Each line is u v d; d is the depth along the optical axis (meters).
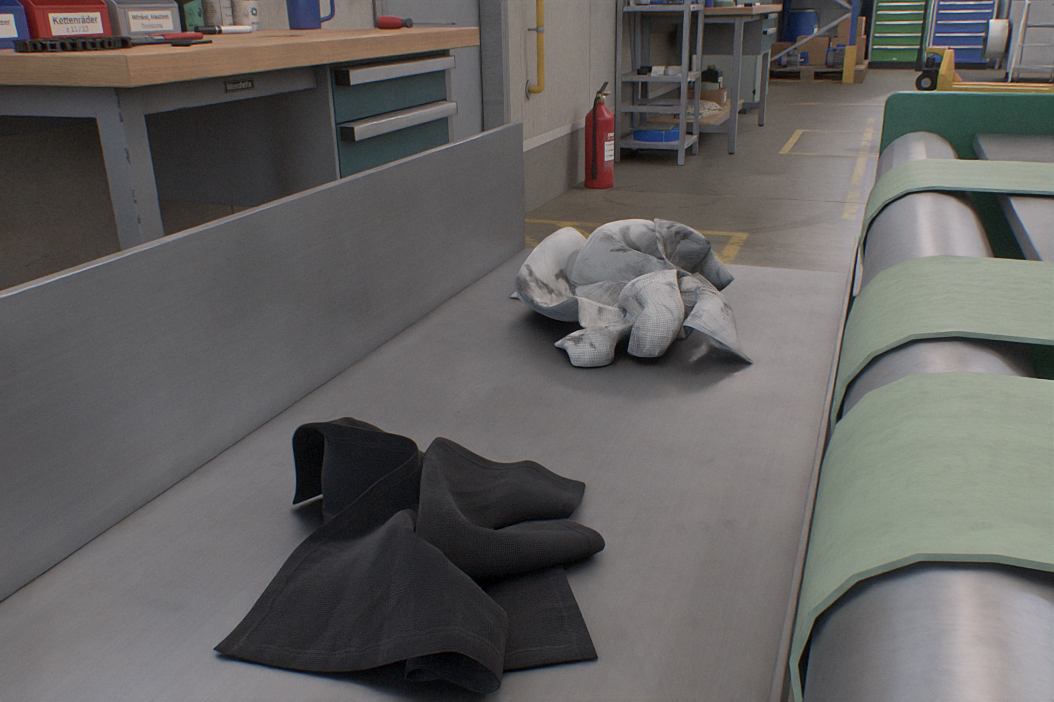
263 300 0.557
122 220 1.281
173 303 0.485
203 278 0.505
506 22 3.708
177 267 0.485
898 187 0.603
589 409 0.585
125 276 0.451
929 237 0.473
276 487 0.497
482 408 0.589
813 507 0.398
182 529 0.459
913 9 11.621
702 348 0.683
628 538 0.444
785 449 0.528
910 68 11.907
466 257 0.831
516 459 0.523
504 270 0.891
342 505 0.461
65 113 1.257
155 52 1.189
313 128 1.680
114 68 1.153
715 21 5.448
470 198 0.825
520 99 3.976
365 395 0.612
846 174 4.982
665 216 4.098
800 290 0.813
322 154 1.692
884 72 11.496
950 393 0.278
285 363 0.586
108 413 0.451
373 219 0.669
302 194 0.585
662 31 5.960
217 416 0.529
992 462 0.235
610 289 0.739
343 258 0.637
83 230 1.853
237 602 0.402
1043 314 0.342
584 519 0.461
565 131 4.578
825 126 6.832
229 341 0.532
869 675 0.180
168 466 0.495
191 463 0.512
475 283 0.852
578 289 0.761
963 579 0.197
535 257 0.745
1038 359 0.866
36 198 1.740
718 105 6.199
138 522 0.466
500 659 0.343
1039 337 0.319
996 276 0.389
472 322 0.748
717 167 5.260
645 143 5.374
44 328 0.410
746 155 5.642
